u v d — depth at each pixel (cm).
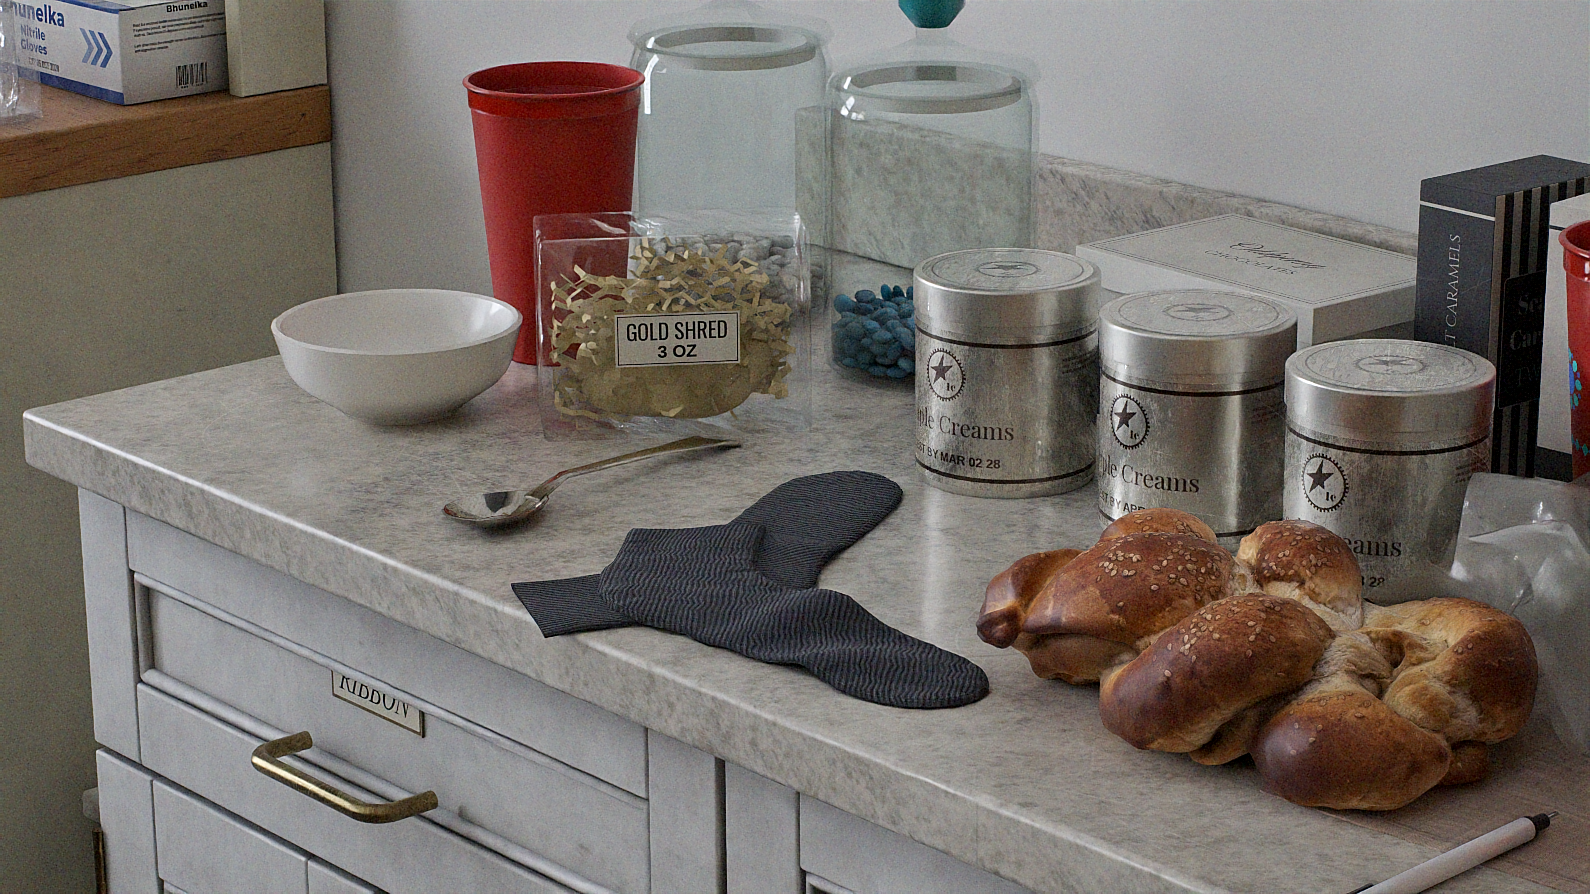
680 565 151.5
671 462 167.8
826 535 156.2
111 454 171.1
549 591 149.3
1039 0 194.0
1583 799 127.5
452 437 172.0
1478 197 158.8
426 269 243.1
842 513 159.1
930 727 134.9
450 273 241.0
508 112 179.1
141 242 239.4
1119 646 133.0
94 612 181.3
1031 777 130.1
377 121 244.0
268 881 173.5
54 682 242.2
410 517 160.0
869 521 158.1
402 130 241.9
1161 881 122.1
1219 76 185.2
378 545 156.2
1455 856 120.9
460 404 174.3
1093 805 127.5
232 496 163.6
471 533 157.8
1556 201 160.8
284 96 244.2
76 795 245.4
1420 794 126.4
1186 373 151.9
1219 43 184.8
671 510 160.7
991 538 156.6
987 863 128.8
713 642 143.2
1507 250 159.3
